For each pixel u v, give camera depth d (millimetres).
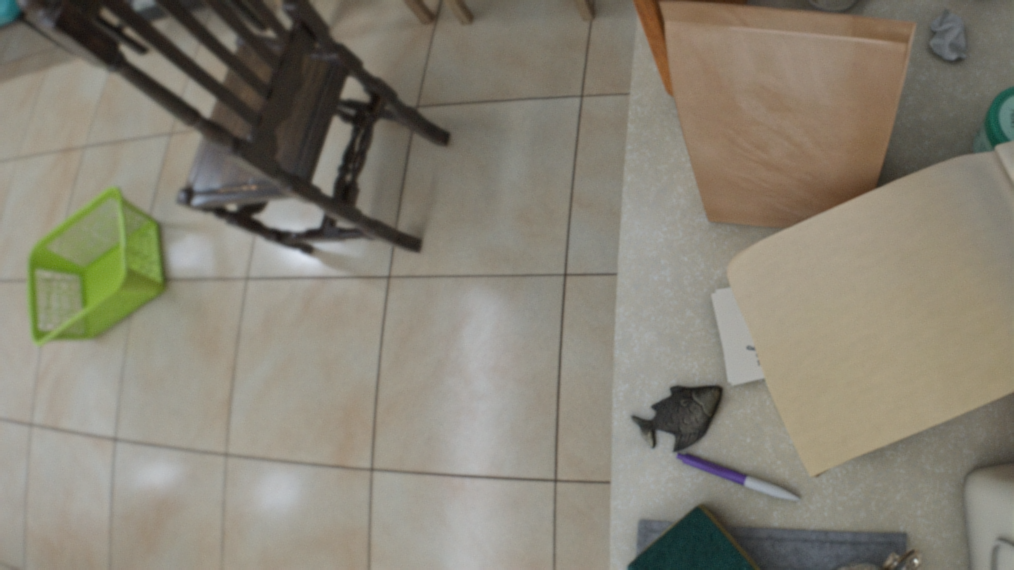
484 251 1670
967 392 539
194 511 1467
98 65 644
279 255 1662
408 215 1694
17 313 1597
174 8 767
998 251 549
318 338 1603
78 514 1438
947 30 801
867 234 572
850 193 635
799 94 496
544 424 1559
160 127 1775
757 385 703
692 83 496
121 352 1576
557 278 1653
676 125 780
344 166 1576
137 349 1580
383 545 1470
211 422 1534
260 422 1540
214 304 1622
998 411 698
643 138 776
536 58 1818
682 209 753
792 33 456
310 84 1285
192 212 1696
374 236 1516
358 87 1800
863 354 562
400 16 1864
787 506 671
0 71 1871
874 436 562
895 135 779
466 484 1517
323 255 1663
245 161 1015
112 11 645
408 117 1575
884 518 669
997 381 536
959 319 541
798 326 582
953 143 777
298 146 1247
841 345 568
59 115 1800
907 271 557
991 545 556
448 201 1705
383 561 1460
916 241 559
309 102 1274
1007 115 695
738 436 690
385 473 1517
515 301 1637
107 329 1594
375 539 1473
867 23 436
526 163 1734
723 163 600
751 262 605
